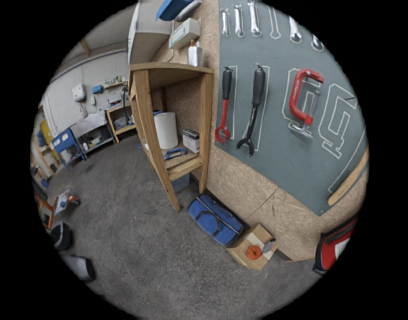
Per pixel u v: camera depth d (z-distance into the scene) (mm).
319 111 101
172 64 212
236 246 366
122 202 748
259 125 280
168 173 502
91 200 658
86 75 628
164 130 568
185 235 589
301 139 178
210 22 138
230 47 186
